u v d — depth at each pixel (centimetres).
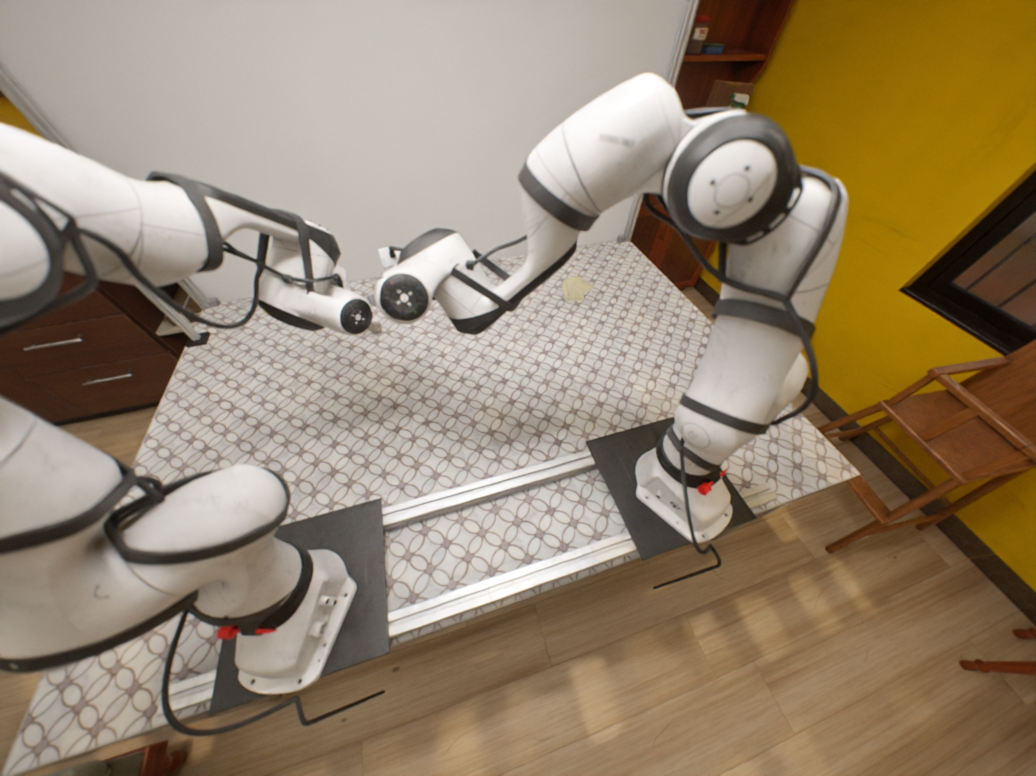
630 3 94.2
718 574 132.5
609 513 77.3
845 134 145.9
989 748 101.4
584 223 40.9
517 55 95.9
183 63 78.6
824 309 170.4
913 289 138.5
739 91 166.8
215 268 40.9
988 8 102.7
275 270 52.2
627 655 116.3
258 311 121.3
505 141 112.0
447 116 102.2
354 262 128.3
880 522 118.5
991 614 124.0
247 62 81.6
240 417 92.6
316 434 89.5
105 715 54.7
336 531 69.8
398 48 87.7
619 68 105.4
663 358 108.7
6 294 20.3
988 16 103.1
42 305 22.5
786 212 31.1
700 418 45.6
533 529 74.9
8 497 22.9
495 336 114.3
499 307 53.0
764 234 32.8
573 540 73.6
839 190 31.2
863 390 161.3
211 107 85.7
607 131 33.3
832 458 86.7
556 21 92.7
